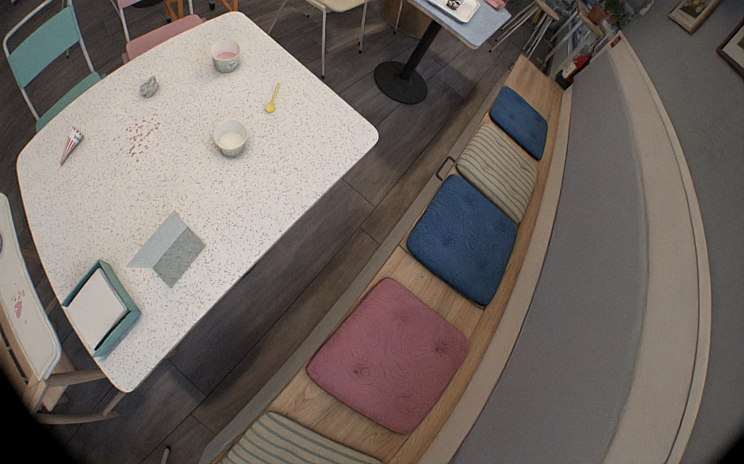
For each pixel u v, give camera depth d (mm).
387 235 1341
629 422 209
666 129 706
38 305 124
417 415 542
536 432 334
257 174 504
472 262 873
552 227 1001
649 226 572
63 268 216
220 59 579
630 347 341
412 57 1760
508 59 2938
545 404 390
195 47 583
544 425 338
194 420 529
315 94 659
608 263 584
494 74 2595
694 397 122
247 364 787
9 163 440
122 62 1139
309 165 560
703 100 564
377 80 1860
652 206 605
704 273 300
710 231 350
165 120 465
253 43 665
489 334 795
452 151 1582
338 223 1276
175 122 474
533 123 1481
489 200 1084
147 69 493
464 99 2163
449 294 829
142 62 494
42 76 749
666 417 145
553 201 1135
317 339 743
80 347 399
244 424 461
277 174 521
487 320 822
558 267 755
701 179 459
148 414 426
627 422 213
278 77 641
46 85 761
